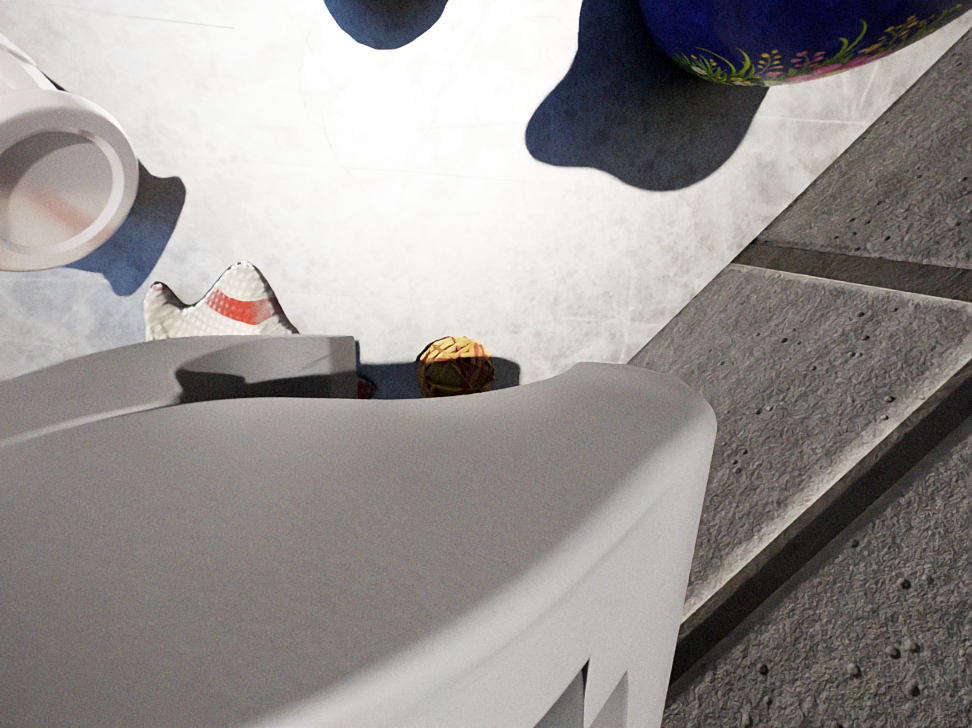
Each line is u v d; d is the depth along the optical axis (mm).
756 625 119
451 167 187
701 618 131
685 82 198
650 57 191
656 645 52
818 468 134
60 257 127
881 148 210
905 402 130
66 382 56
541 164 194
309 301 190
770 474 143
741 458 154
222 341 81
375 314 198
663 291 227
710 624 128
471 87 179
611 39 186
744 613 124
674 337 223
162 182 165
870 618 104
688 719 115
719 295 220
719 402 177
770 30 126
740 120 209
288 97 166
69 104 108
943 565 101
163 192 166
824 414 144
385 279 194
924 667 93
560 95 188
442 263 198
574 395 61
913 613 100
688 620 133
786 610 116
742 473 150
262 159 170
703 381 190
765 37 129
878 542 112
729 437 163
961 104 193
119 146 126
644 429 50
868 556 112
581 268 213
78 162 119
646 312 229
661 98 198
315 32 162
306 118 170
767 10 121
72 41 148
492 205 195
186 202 169
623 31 186
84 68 151
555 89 187
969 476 109
